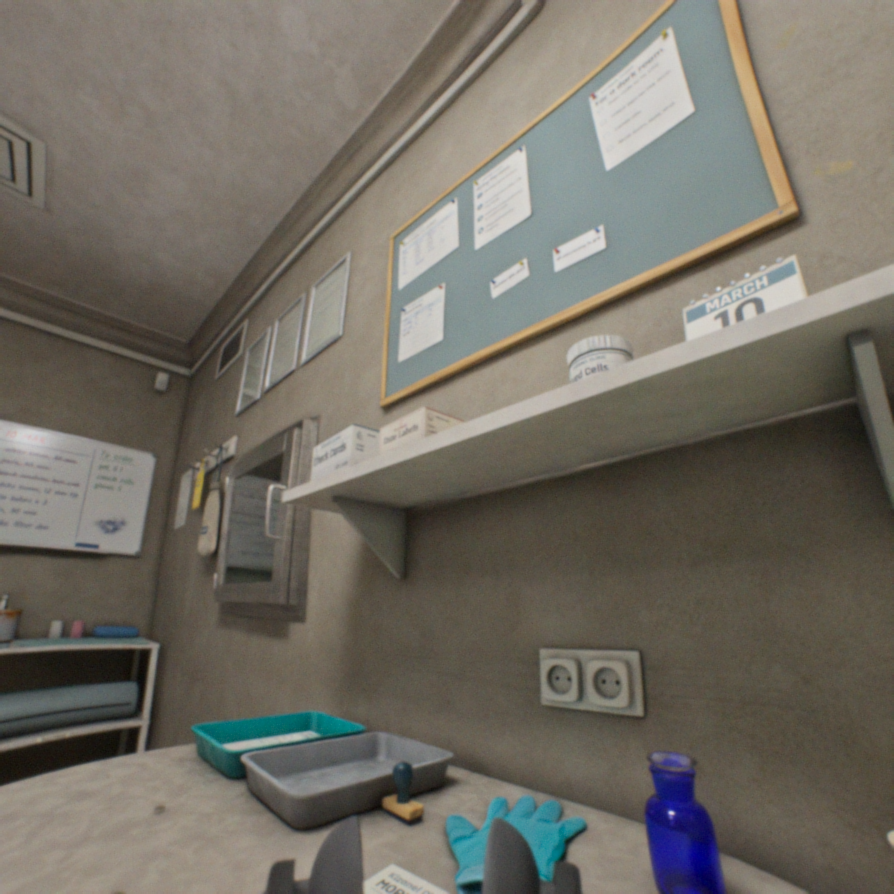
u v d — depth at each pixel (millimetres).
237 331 2169
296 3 1130
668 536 564
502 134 1002
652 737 517
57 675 1970
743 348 356
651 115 697
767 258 539
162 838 456
